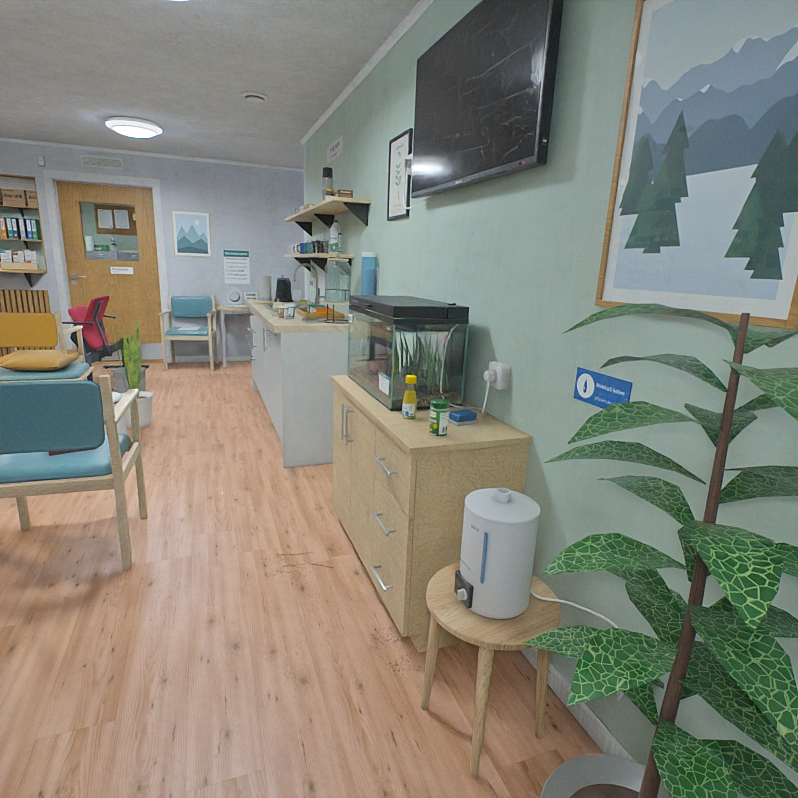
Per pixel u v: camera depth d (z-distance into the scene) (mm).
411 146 2449
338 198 2997
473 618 1296
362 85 3115
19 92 3724
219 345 6514
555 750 1409
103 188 5736
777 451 944
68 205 5664
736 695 752
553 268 1517
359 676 1634
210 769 1318
